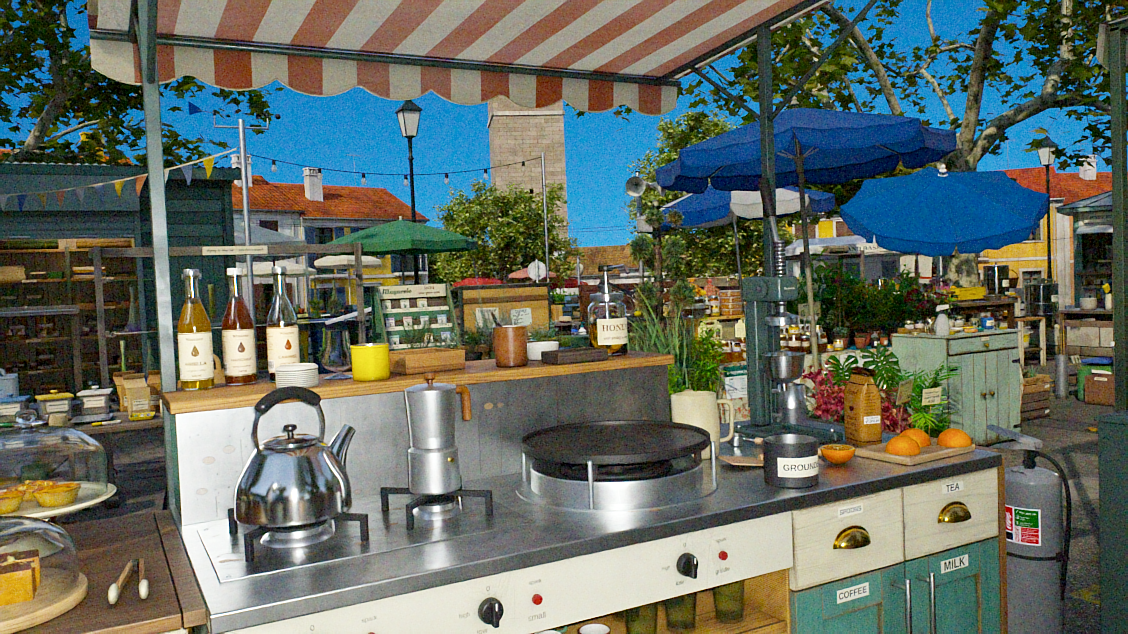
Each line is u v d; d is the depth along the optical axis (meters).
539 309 7.900
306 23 2.335
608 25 2.516
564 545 1.468
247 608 1.229
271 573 1.372
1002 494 2.062
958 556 1.961
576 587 1.494
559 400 2.063
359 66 2.615
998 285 11.157
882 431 2.330
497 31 2.499
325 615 1.292
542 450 1.726
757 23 2.621
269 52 2.472
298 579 1.339
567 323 9.965
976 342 6.176
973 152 12.770
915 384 5.689
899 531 1.869
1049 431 6.874
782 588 1.760
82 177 8.893
